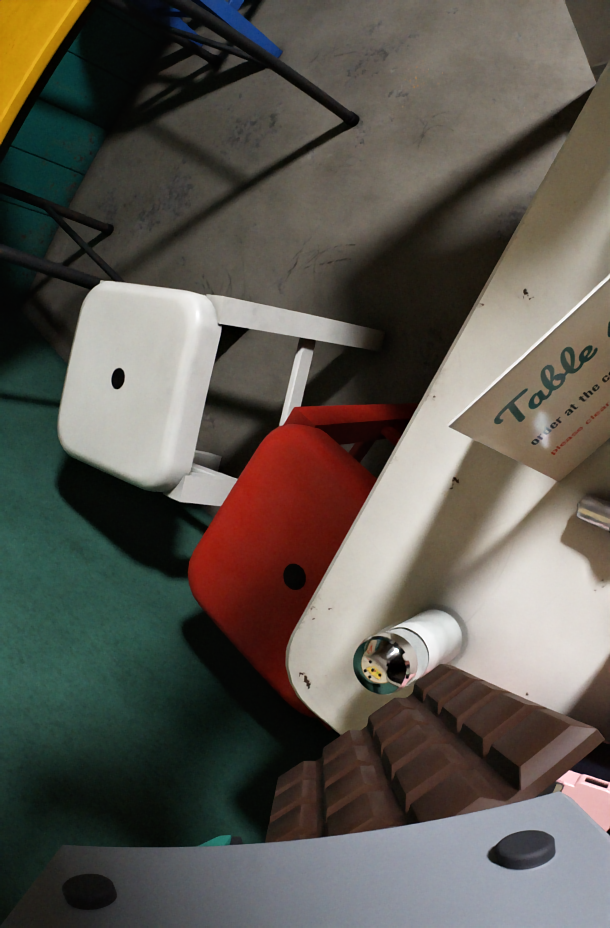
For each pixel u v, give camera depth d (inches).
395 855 2.43
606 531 14.87
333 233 52.14
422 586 16.70
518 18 46.29
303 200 53.64
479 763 4.50
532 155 45.44
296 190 54.04
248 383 54.73
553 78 44.92
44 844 19.73
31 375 57.94
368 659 13.41
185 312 34.71
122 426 36.51
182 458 35.55
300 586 30.78
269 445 31.77
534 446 13.39
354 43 52.79
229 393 55.53
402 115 50.19
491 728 4.75
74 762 24.86
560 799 2.74
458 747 5.13
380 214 50.43
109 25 57.17
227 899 2.10
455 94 48.31
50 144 61.39
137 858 2.44
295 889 2.19
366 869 2.33
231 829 26.72
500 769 4.09
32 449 46.86
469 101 47.77
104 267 49.38
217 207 57.77
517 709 4.77
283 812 6.03
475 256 46.95
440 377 16.83
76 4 27.20
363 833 2.69
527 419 12.42
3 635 28.93
